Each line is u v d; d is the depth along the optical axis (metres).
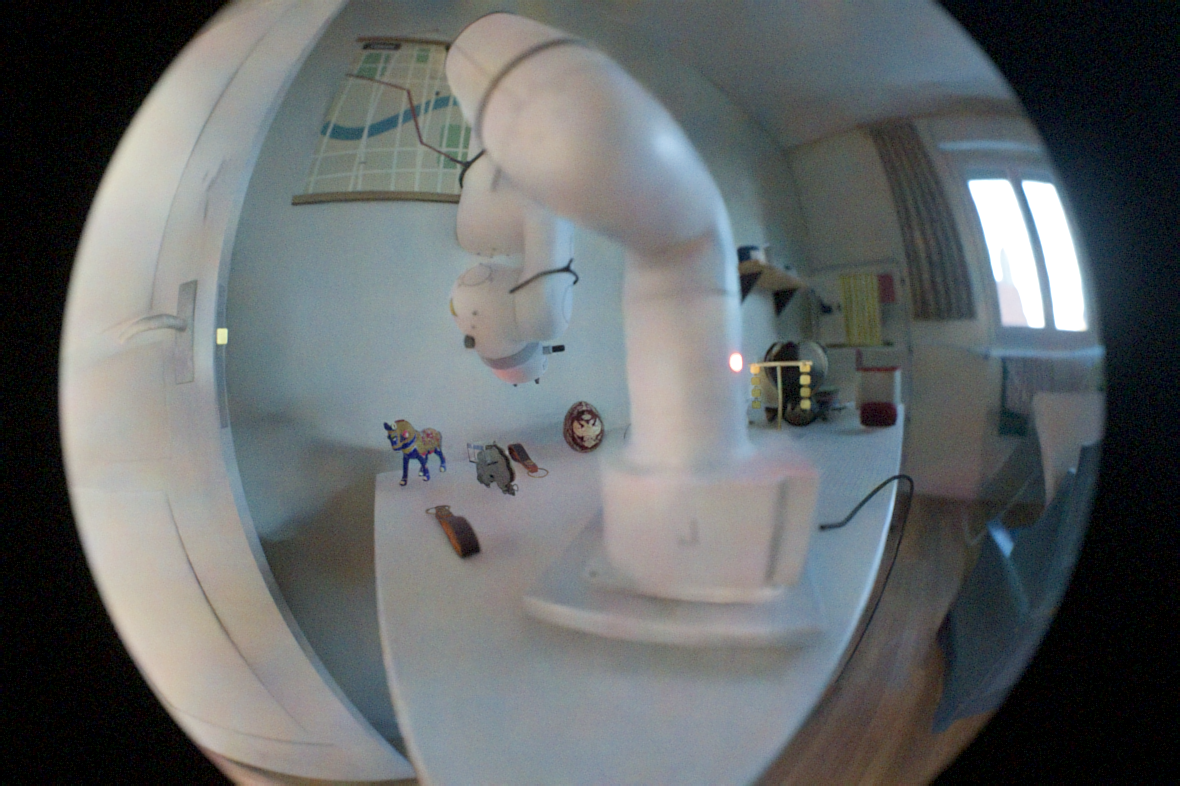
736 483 0.148
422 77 0.461
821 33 0.553
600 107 0.093
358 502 0.473
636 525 0.177
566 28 0.668
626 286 0.199
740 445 0.184
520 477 0.461
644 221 0.145
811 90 1.024
